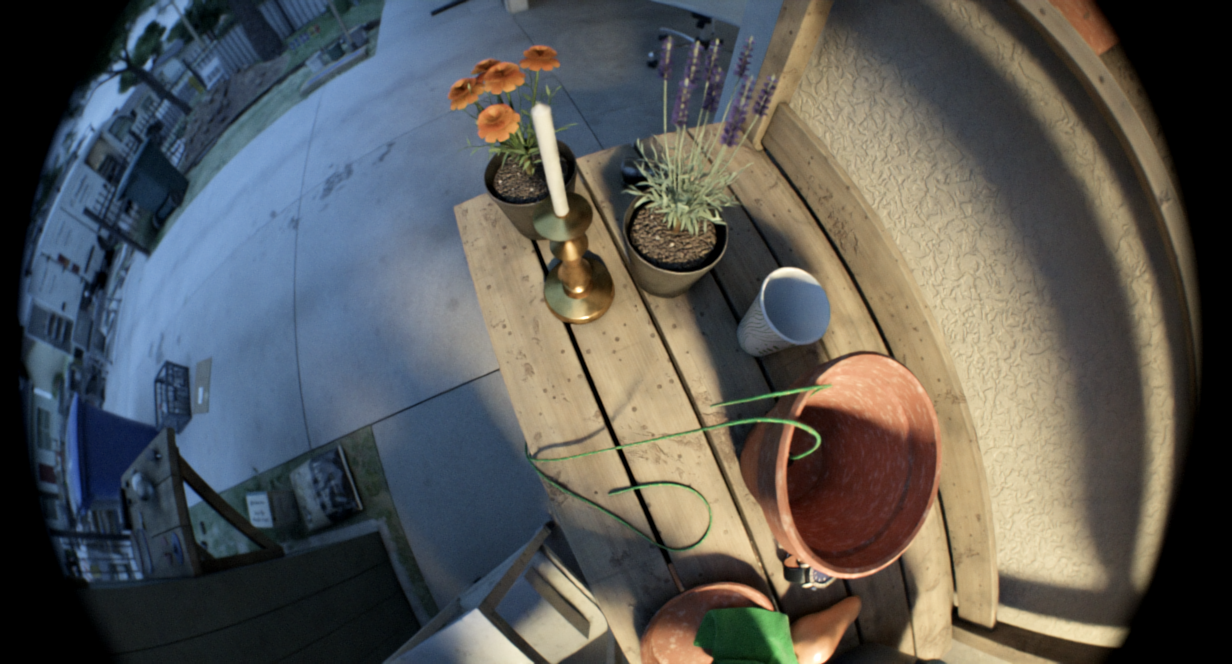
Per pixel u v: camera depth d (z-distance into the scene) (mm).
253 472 1142
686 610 326
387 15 2305
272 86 2260
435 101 1716
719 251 355
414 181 1536
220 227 1582
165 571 259
